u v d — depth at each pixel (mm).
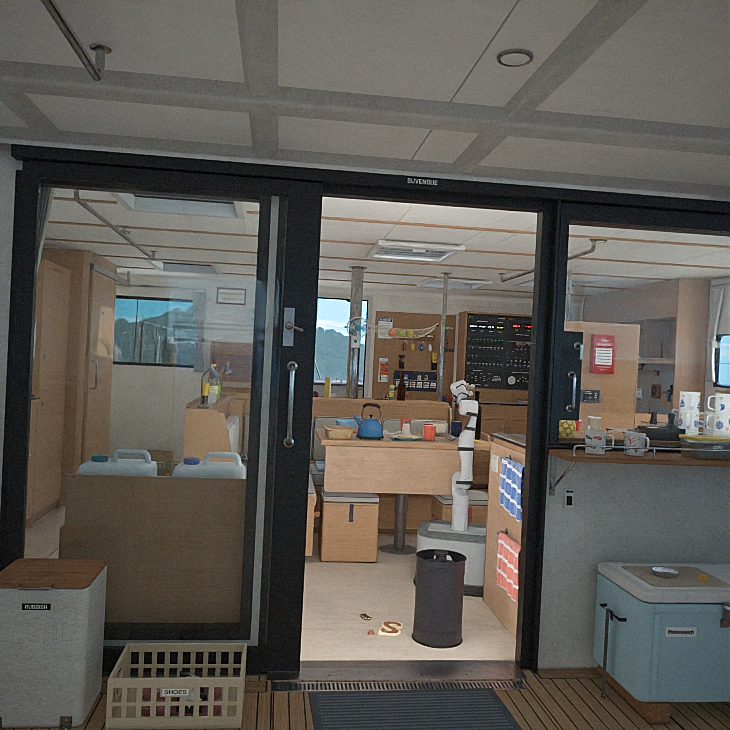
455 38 1729
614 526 3011
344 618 3453
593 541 3001
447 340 7539
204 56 1905
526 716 2567
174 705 2361
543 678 2889
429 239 4359
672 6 1530
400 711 2547
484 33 1696
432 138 2503
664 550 3040
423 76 1967
